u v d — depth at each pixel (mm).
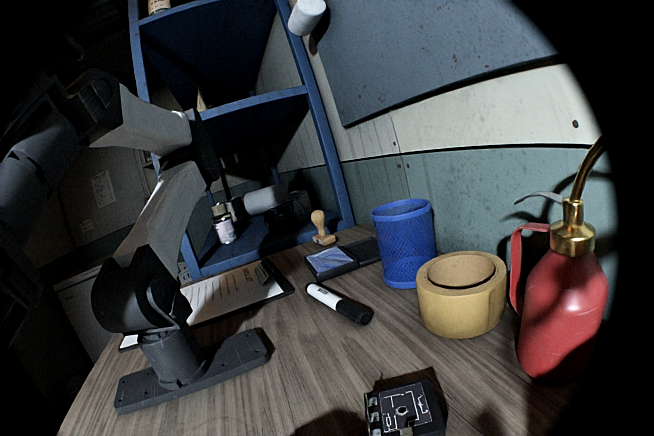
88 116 168
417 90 320
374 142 519
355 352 264
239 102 630
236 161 2312
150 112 295
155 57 735
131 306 205
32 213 124
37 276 132
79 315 1625
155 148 348
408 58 304
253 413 215
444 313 229
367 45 374
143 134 284
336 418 190
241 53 983
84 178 1983
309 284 412
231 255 729
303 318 357
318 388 229
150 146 331
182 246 664
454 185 346
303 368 262
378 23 319
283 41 771
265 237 817
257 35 856
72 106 155
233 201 1280
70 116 161
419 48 275
